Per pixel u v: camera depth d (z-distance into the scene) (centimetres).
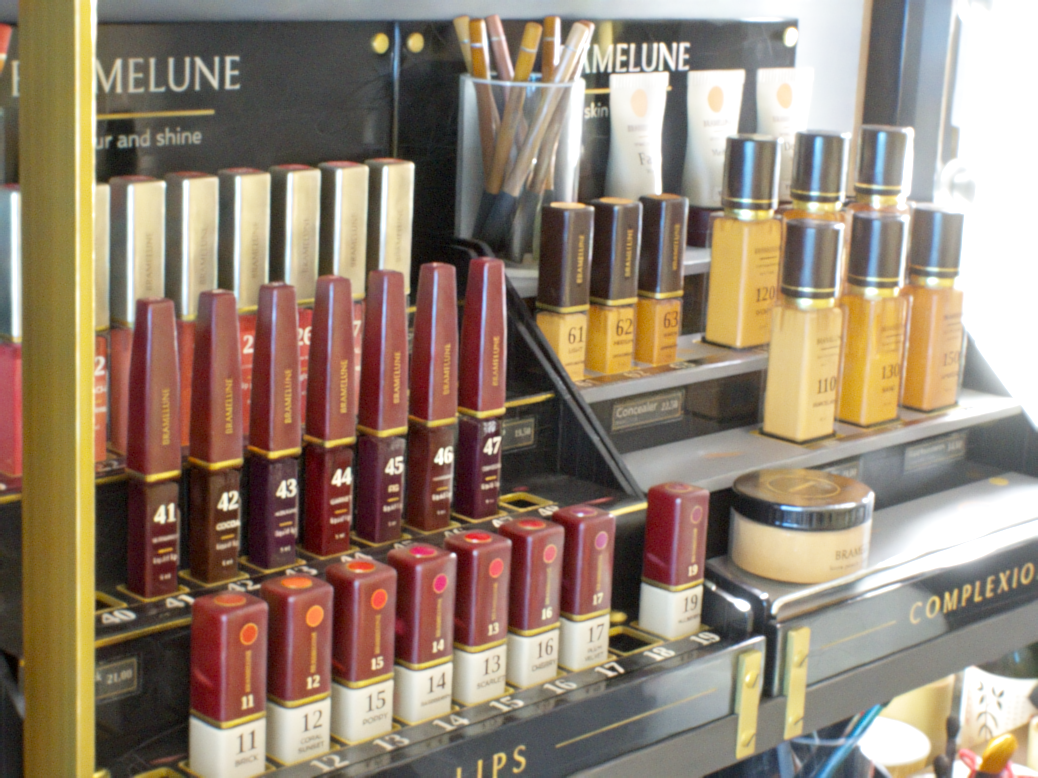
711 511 95.7
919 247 108.7
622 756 81.2
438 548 77.0
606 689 79.9
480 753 75.2
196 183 79.2
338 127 98.0
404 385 81.4
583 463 92.5
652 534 86.6
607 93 110.9
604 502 89.3
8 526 73.9
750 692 86.0
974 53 130.8
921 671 95.7
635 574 90.4
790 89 116.3
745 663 85.3
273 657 72.1
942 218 107.8
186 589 75.5
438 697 77.0
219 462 75.4
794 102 116.6
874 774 128.0
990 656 100.1
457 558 77.9
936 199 131.1
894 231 104.0
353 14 99.8
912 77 130.9
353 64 97.9
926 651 95.7
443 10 103.9
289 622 71.3
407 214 87.3
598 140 111.1
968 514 105.9
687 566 86.4
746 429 104.4
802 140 108.3
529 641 80.3
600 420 96.8
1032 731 154.2
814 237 100.0
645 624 87.6
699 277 108.7
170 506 74.2
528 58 97.8
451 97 102.8
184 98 91.4
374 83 99.1
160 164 91.2
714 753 85.3
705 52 115.9
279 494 77.7
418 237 99.0
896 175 112.3
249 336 82.5
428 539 82.8
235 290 81.8
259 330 76.8
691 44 114.9
